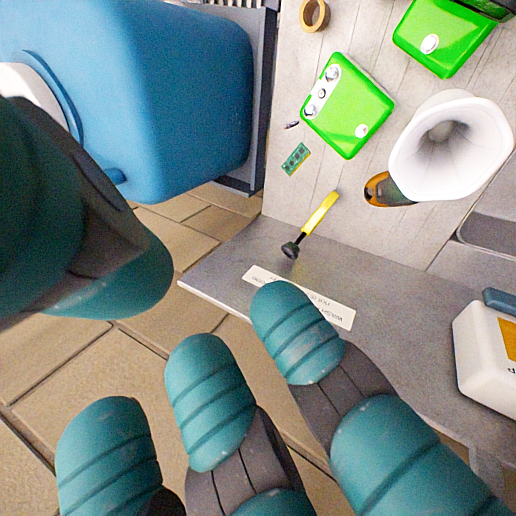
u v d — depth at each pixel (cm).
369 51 37.8
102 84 33.4
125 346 53.3
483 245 44.5
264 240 53.7
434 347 36.9
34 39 34.2
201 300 64.3
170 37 34.9
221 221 95.6
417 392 31.6
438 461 5.6
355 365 7.4
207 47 40.6
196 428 7.3
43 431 41.6
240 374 8.6
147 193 42.4
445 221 44.3
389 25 35.6
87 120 36.9
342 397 7.0
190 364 8.2
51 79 34.3
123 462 7.6
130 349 52.9
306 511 6.2
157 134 37.4
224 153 52.9
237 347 55.0
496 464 26.8
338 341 8.1
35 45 34.4
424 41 30.9
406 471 5.5
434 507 5.0
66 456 7.5
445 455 5.8
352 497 6.0
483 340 31.3
